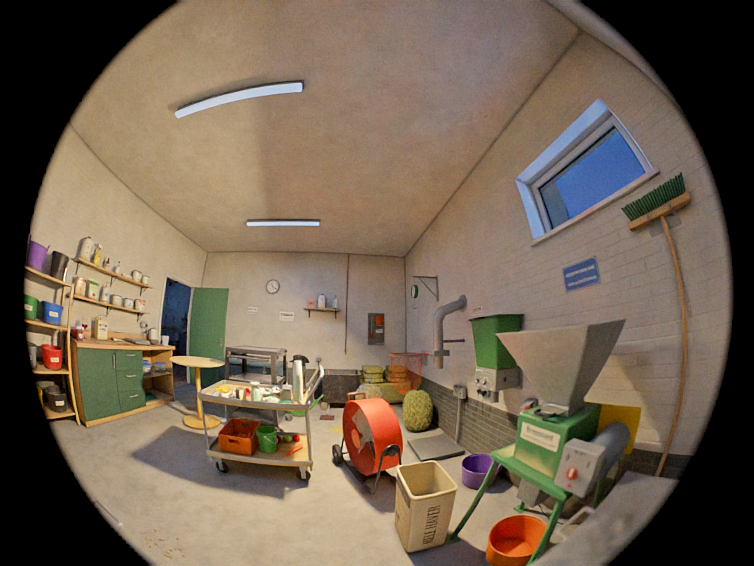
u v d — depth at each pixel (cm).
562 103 66.1
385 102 123.4
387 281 444.5
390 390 354.5
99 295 106.3
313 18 47.9
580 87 45.7
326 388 323.6
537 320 119.4
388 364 411.0
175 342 537.2
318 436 217.2
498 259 164.5
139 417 115.1
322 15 46.8
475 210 196.5
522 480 52.9
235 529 51.7
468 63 79.4
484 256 185.0
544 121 87.9
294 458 131.2
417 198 255.4
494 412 149.4
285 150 167.2
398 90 111.6
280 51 68.0
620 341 56.7
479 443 158.5
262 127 133.6
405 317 435.6
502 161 145.0
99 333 95.7
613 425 34.3
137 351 144.6
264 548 45.5
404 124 145.3
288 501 95.3
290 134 148.6
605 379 61.4
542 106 83.6
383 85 107.5
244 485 98.7
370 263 446.2
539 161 108.7
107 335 116.7
